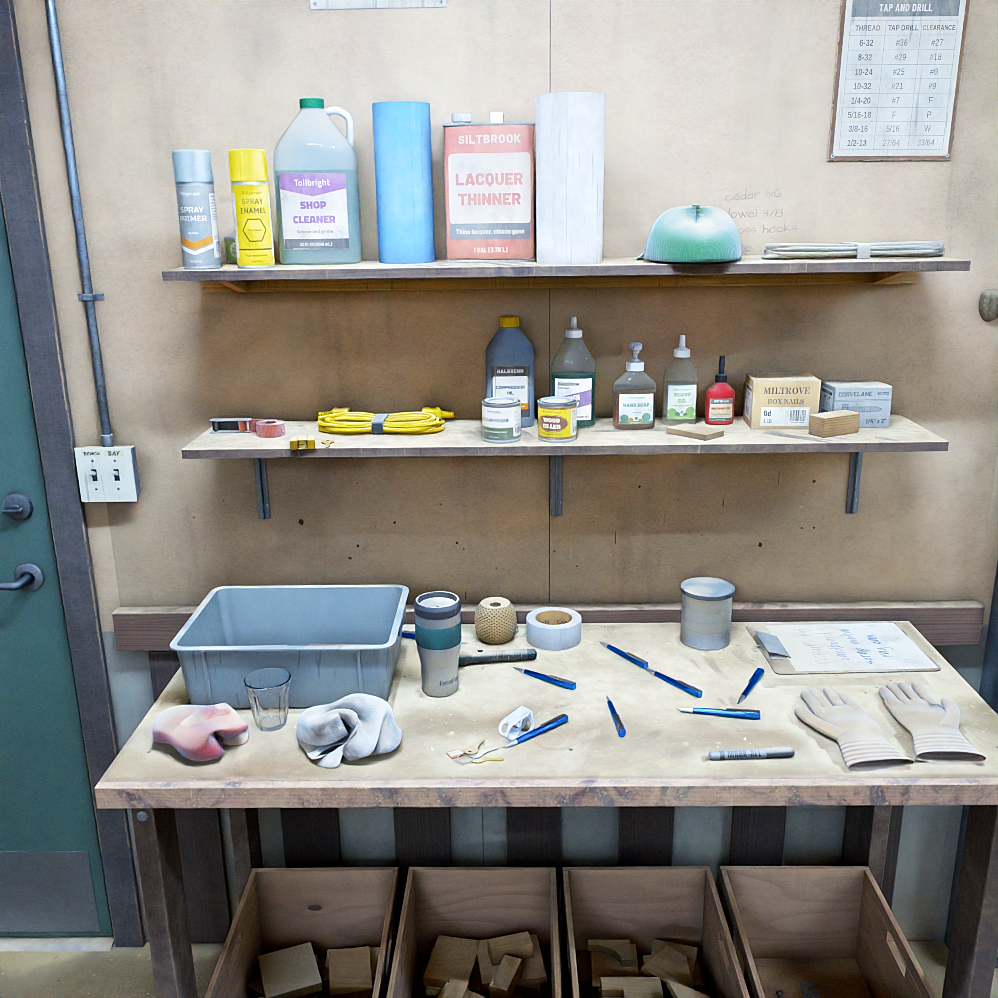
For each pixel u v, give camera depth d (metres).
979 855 1.655
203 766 1.603
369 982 2.046
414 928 2.161
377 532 2.115
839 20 1.814
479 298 1.970
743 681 1.859
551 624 2.082
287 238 1.821
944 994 1.796
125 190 1.919
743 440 1.827
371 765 1.599
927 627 2.121
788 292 1.958
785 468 2.062
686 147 1.883
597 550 2.120
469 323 1.984
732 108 1.861
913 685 1.798
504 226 1.814
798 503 2.084
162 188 1.917
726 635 1.994
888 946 1.997
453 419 2.039
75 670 2.200
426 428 1.903
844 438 1.831
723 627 1.982
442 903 2.177
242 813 2.166
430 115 1.872
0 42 1.829
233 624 2.013
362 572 2.142
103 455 2.029
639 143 1.882
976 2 1.804
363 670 1.746
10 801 2.325
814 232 1.924
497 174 1.788
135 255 1.954
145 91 1.867
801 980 2.144
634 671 1.904
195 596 2.164
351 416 1.982
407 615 2.129
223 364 2.015
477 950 2.129
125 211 1.930
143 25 1.834
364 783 1.549
